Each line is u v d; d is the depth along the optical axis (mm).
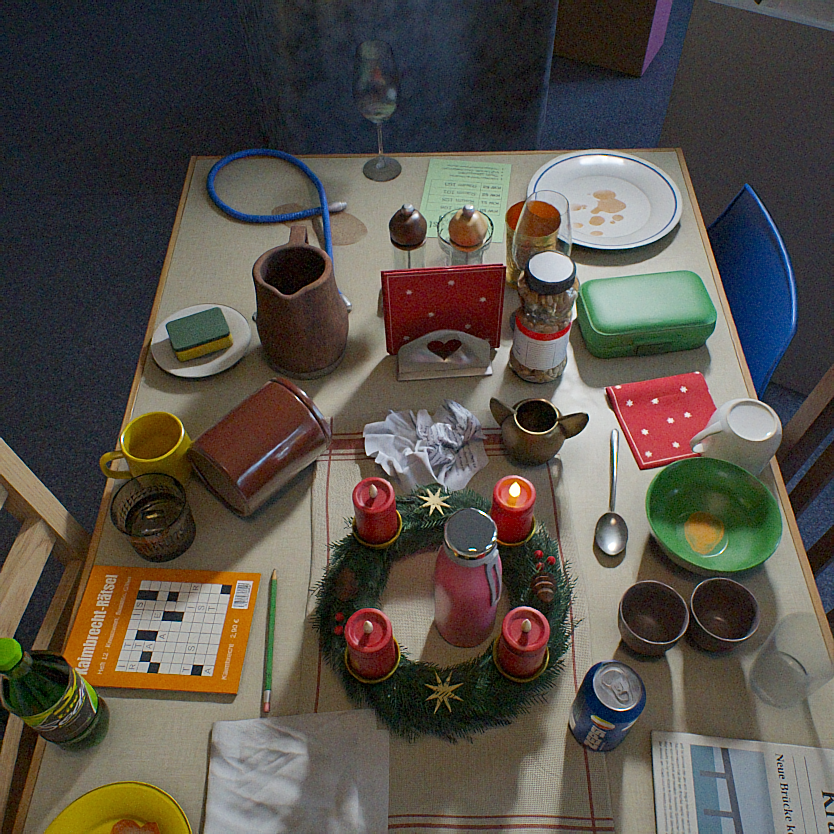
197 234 1419
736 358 1235
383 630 847
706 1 1581
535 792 883
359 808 874
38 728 826
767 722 924
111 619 1001
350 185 1491
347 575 949
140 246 2499
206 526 1082
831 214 1747
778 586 1019
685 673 957
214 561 1051
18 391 2174
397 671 907
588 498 1096
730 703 936
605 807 873
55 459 2045
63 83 3017
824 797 871
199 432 1172
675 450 1137
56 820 862
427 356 1199
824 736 914
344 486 1112
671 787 878
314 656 973
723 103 1700
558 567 979
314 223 1431
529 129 2377
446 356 1242
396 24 1981
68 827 862
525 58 2189
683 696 941
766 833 852
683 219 1420
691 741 905
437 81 2130
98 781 900
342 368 1237
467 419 1119
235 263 1375
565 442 1150
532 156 1531
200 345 1222
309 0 1893
